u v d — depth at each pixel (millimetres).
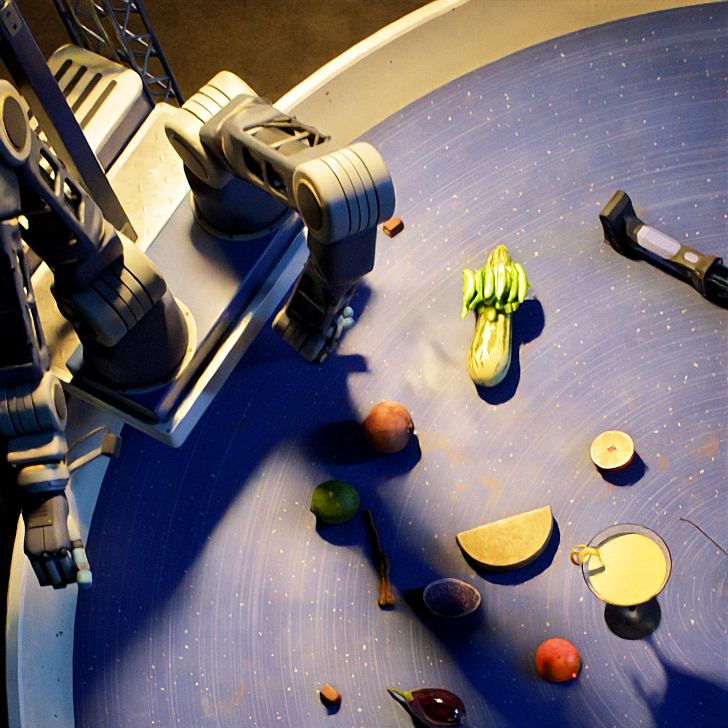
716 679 2626
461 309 2896
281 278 2740
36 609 2743
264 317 2751
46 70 2423
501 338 2807
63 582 2266
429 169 2994
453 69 3037
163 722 2741
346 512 2761
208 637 2776
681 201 2898
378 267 2947
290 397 2892
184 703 2745
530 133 2986
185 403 2687
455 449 2815
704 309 2828
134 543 2849
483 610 2719
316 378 2896
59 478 2256
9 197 2211
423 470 2812
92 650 2799
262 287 2733
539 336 2858
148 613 2805
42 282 2798
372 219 2308
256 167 2477
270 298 2739
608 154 2949
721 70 2968
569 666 2648
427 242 2948
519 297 2813
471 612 2697
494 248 2924
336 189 2268
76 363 2693
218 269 2709
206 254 2721
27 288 2255
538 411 2814
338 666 2726
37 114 2489
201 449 2886
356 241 2349
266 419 2886
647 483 2745
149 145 2852
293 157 2342
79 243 2400
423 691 2645
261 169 2459
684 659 2643
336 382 2888
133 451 2905
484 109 3016
